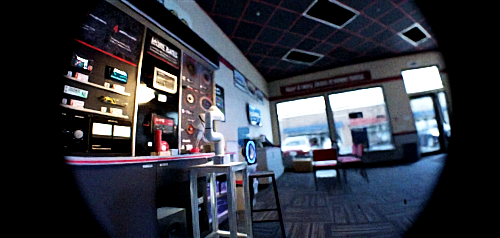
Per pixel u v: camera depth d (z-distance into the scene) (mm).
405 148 4849
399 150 5188
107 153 1154
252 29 4006
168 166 1311
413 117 5179
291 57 5410
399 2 3147
